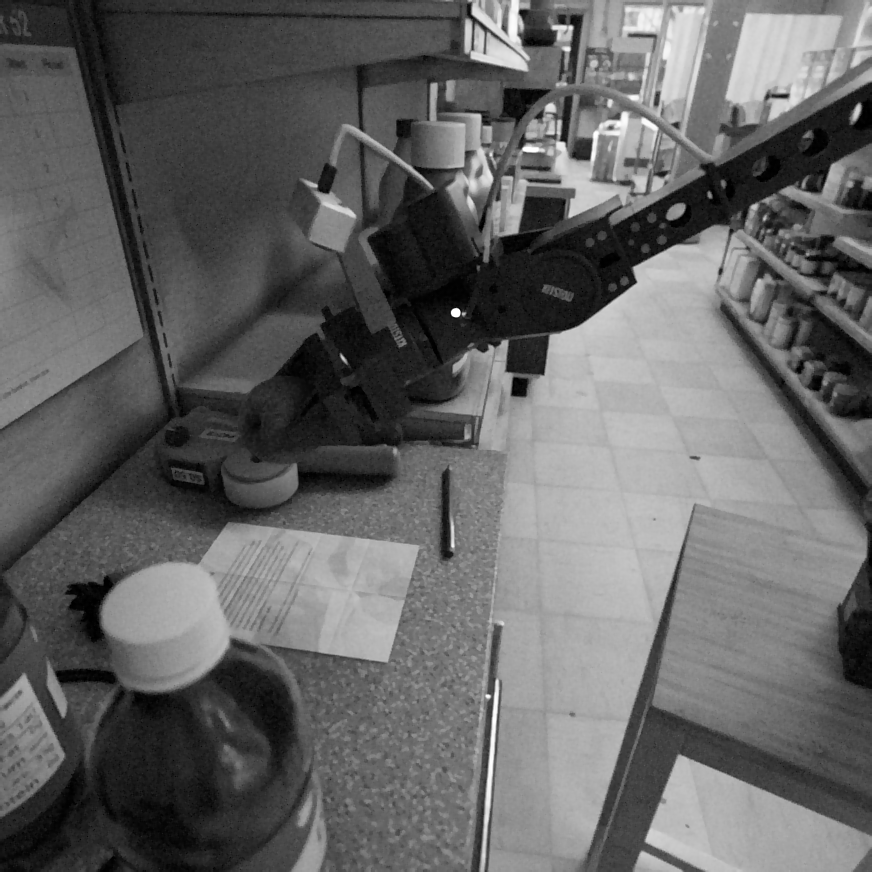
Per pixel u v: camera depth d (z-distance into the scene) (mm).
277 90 937
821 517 2063
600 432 2516
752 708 504
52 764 295
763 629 577
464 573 510
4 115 443
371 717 395
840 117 350
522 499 2105
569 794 1245
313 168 1121
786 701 511
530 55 2496
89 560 512
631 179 8265
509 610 1668
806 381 2590
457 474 636
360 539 542
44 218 488
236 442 607
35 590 481
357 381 424
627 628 1624
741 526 710
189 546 530
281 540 538
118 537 538
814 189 2931
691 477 2249
